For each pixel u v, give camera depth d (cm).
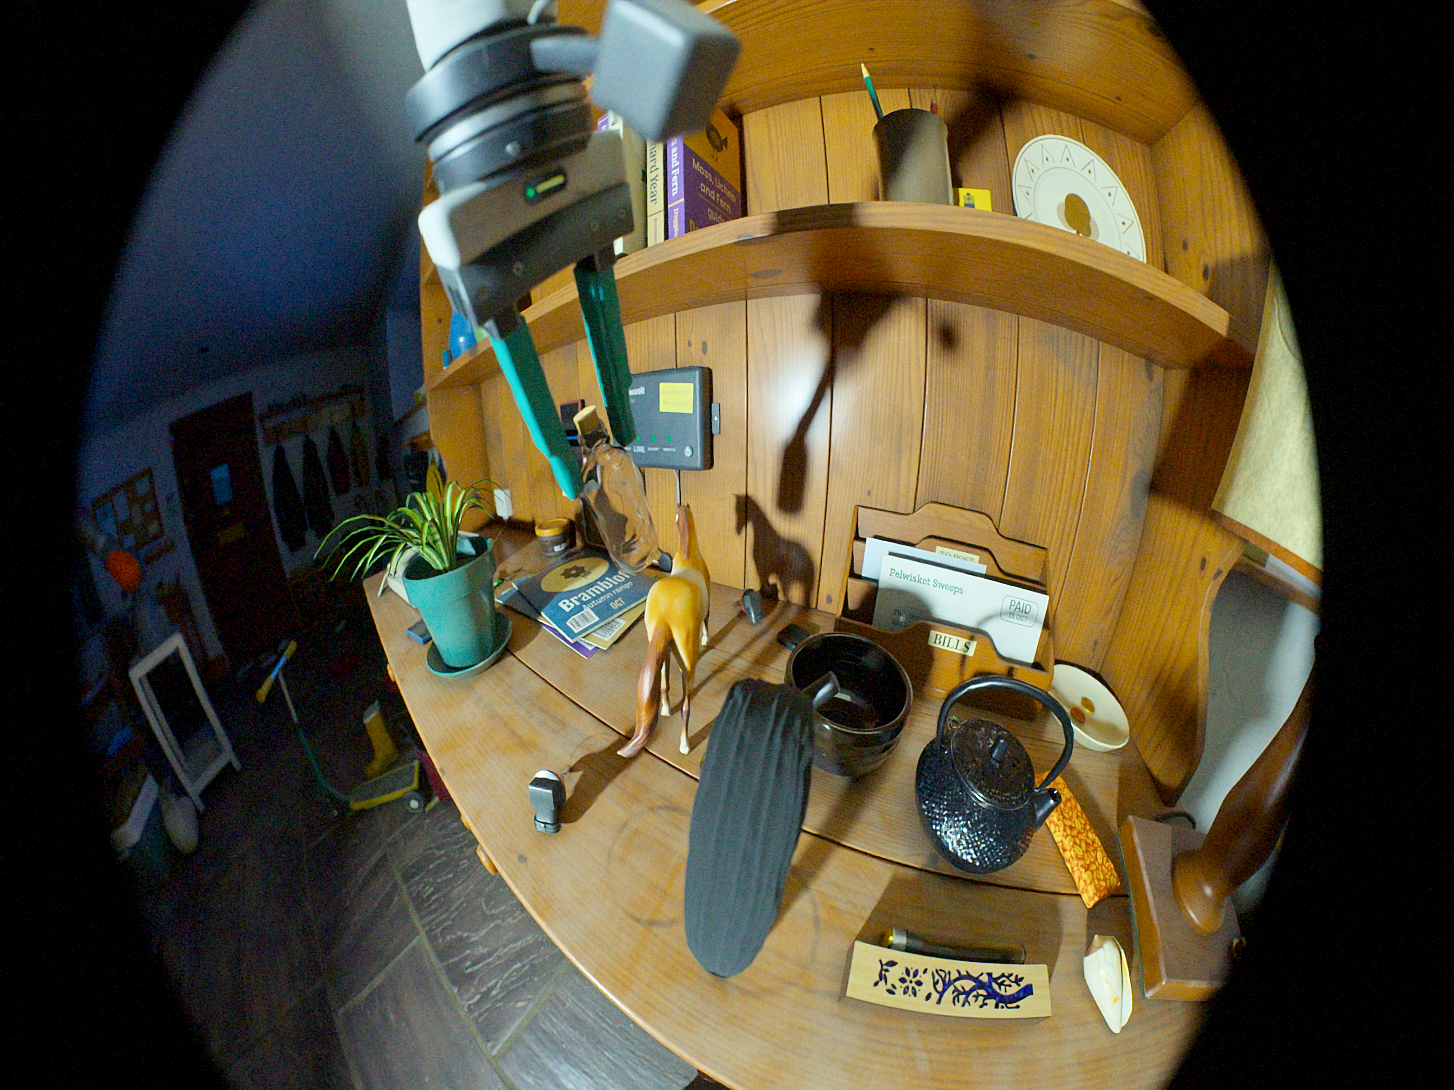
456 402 78.2
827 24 15.3
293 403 149.1
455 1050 34.9
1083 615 25.9
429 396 70.4
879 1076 7.6
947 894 15.0
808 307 37.6
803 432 43.2
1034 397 25.1
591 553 65.3
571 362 61.8
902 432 36.1
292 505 169.3
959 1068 6.0
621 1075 41.3
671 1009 12.5
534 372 12.9
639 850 21.4
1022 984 7.1
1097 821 12.5
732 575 55.9
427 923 60.8
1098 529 22.8
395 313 155.4
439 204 5.9
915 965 11.2
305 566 175.2
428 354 67.2
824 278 31.0
